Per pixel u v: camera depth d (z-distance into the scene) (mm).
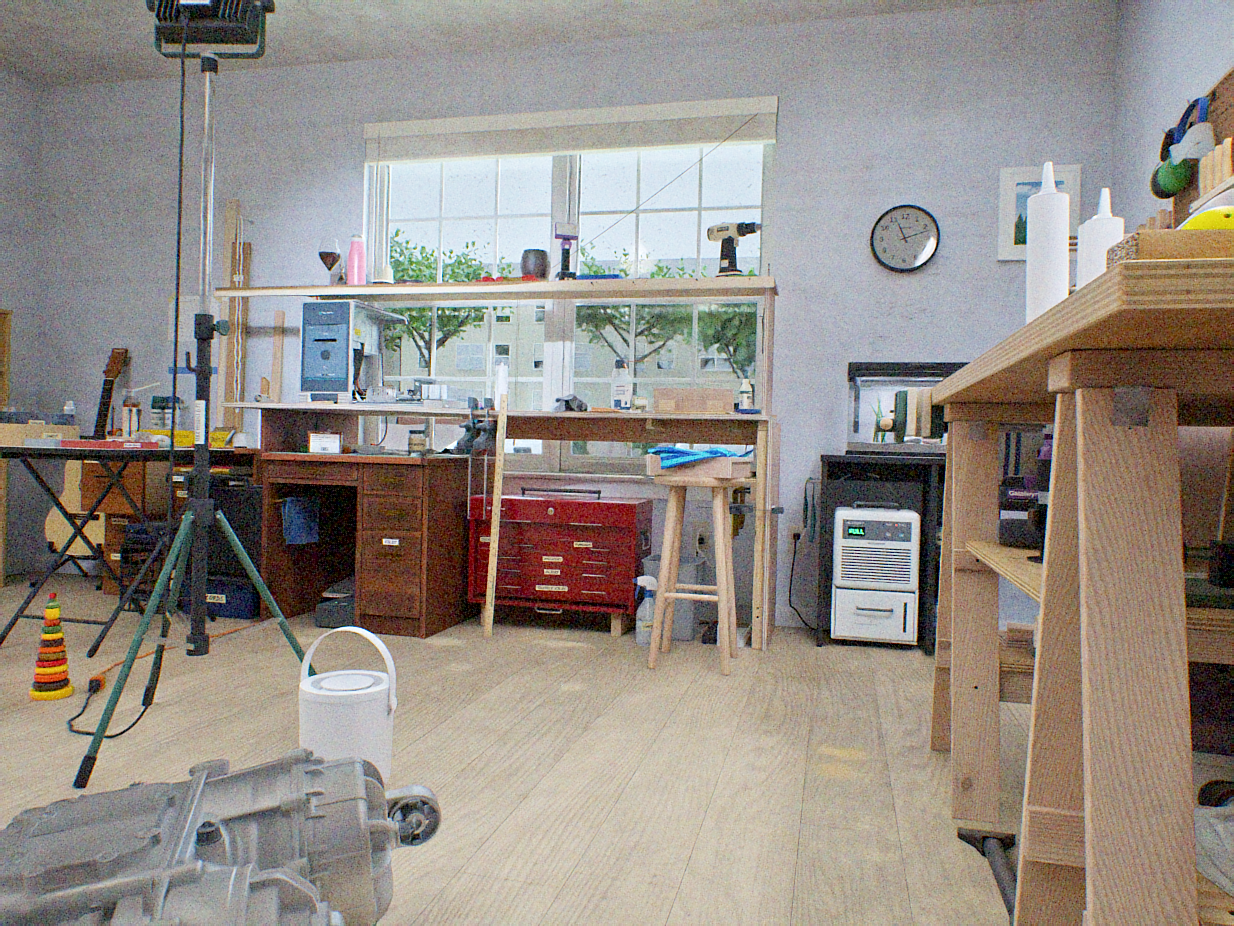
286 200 4120
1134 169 3027
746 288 3323
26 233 4382
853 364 3216
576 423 3714
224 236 4173
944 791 1862
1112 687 841
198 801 1082
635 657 2974
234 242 4137
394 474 3179
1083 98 3307
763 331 3319
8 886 912
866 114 3495
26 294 4392
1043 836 1070
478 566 3447
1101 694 842
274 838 1085
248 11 2021
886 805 1780
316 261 4085
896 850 1579
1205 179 2270
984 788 1722
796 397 3567
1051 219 1144
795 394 3568
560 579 3368
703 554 3564
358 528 3219
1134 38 3069
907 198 3460
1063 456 991
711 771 1942
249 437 3806
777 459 3380
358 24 3681
